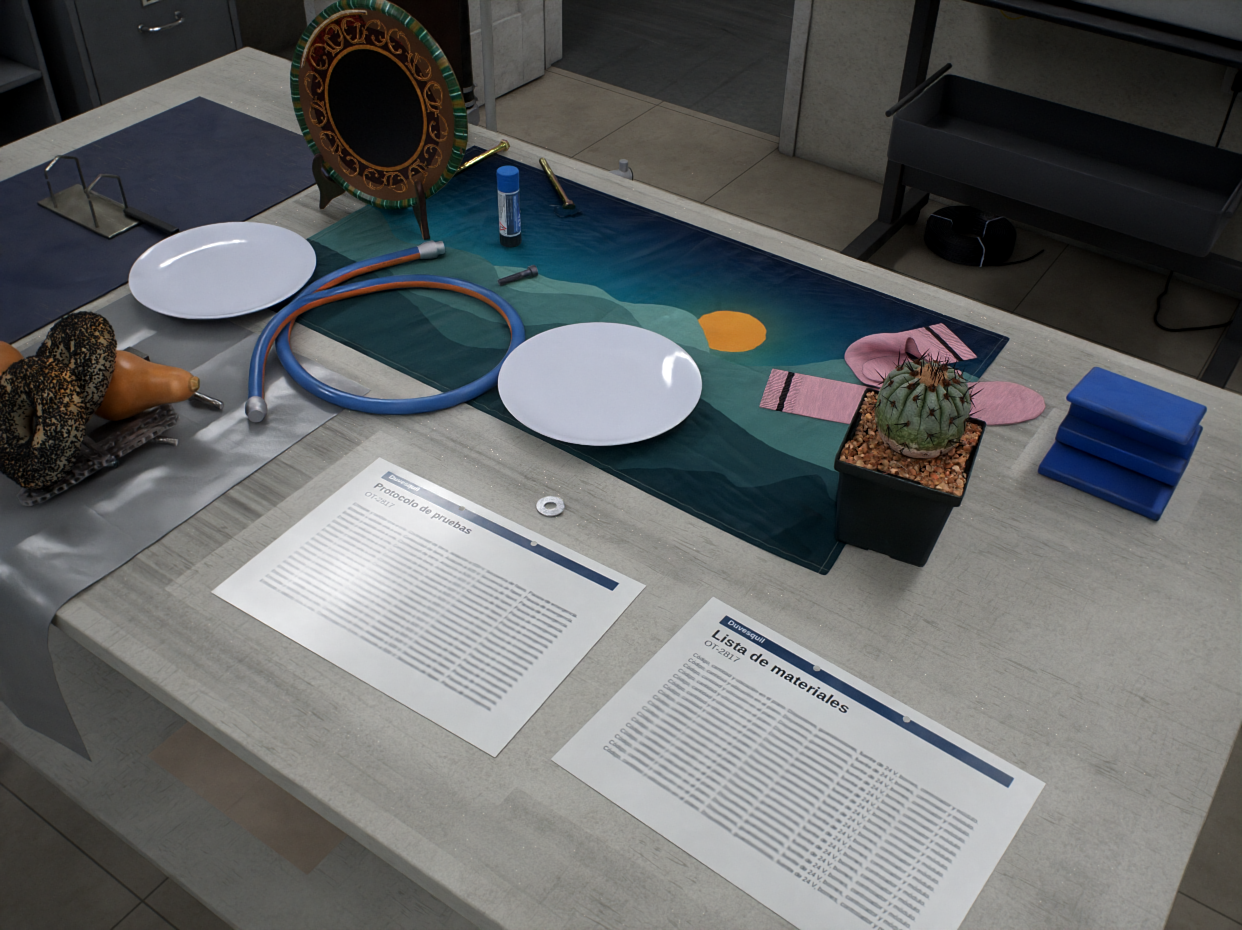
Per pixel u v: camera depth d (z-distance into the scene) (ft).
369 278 4.578
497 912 2.661
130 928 5.711
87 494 3.629
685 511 3.649
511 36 12.478
